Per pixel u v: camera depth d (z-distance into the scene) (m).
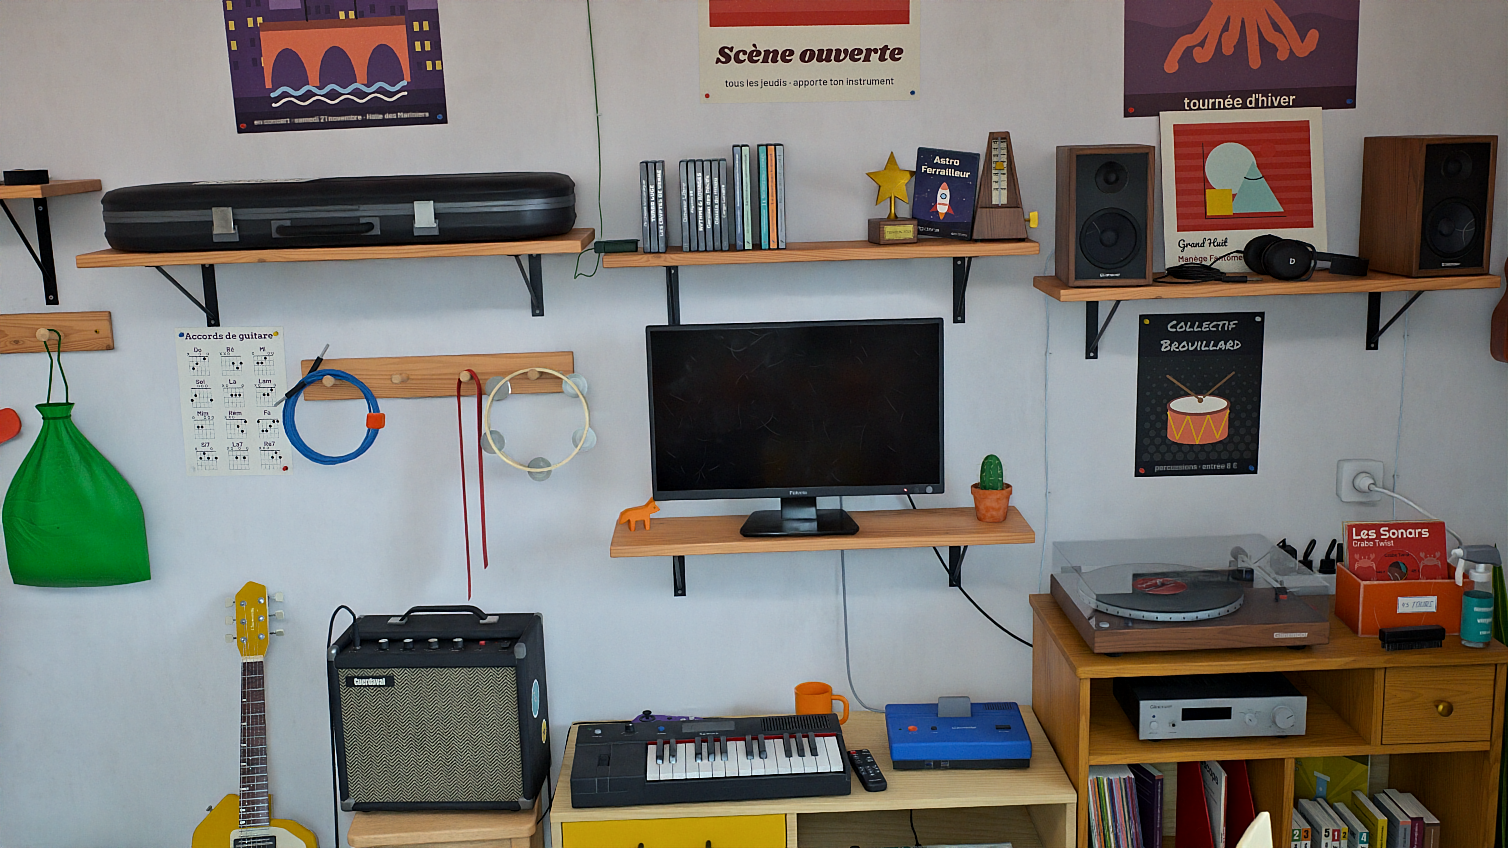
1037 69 2.939
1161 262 3.018
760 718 2.960
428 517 3.084
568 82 2.922
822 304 3.018
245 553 3.090
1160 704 2.761
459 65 2.911
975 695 3.188
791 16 2.907
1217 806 2.860
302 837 2.982
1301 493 3.119
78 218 2.950
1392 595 2.786
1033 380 3.059
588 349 3.025
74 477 2.957
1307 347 3.059
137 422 3.032
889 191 2.873
